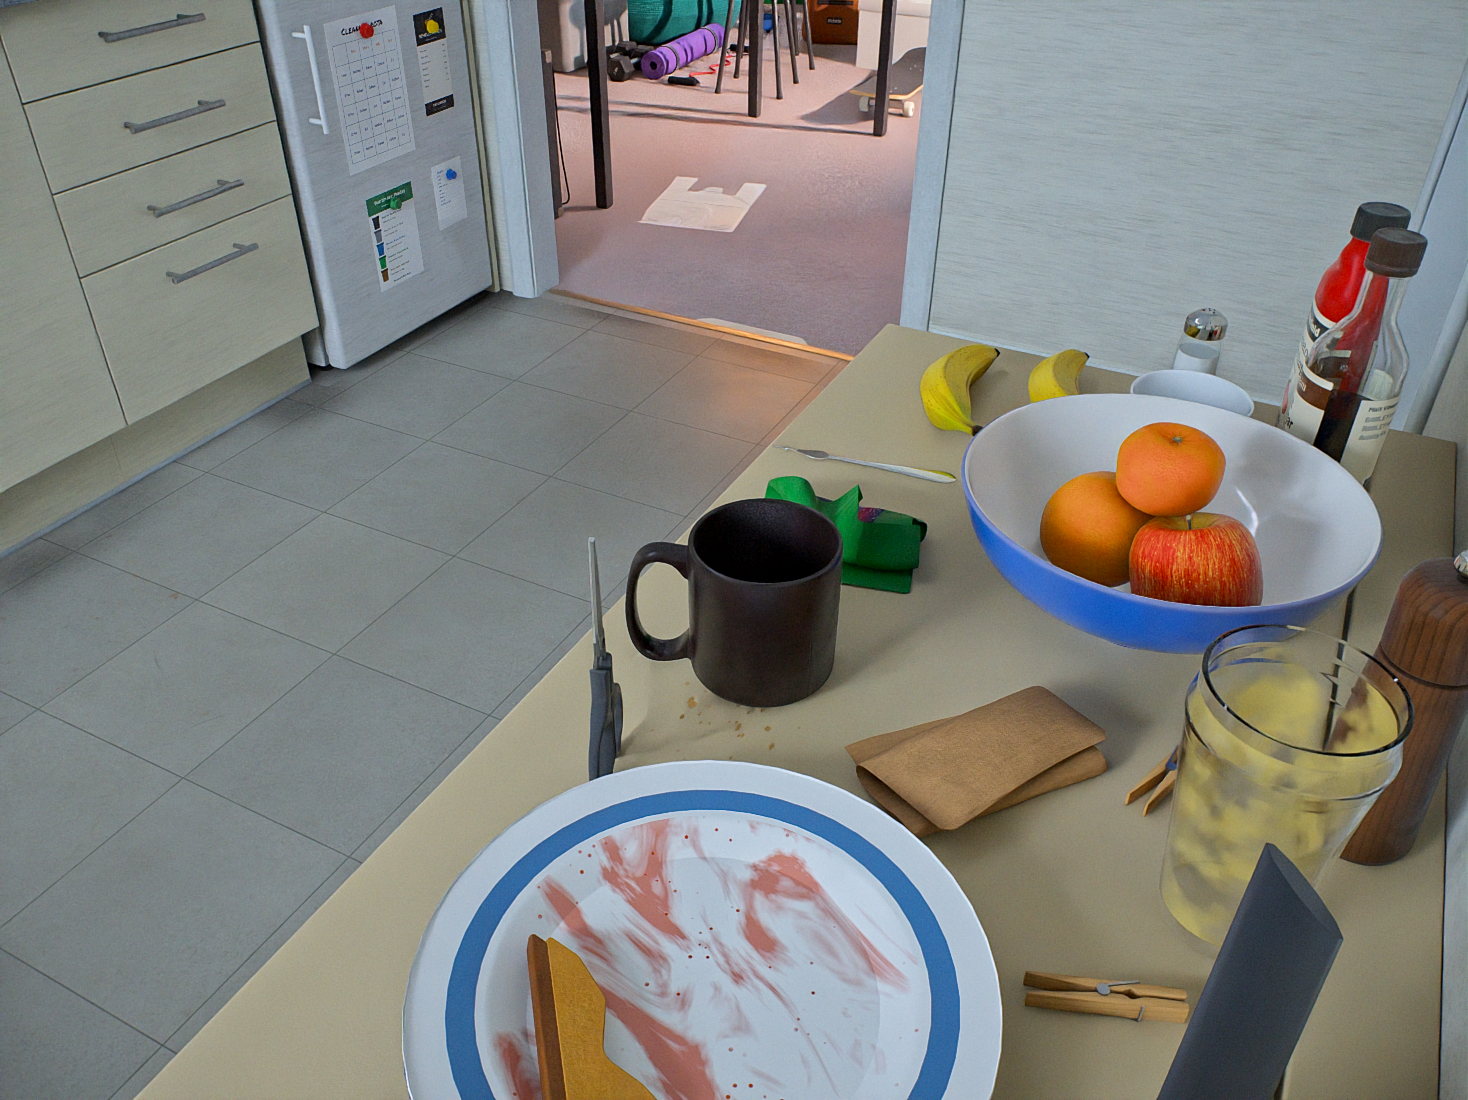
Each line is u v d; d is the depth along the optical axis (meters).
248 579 2.058
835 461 0.943
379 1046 0.528
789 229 3.468
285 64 2.261
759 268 3.224
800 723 0.698
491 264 3.034
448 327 2.902
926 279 2.512
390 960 0.564
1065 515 0.749
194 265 2.223
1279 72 2.030
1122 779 0.663
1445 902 0.596
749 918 0.566
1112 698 0.718
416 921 0.582
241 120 2.229
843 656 0.748
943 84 2.286
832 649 0.708
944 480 0.917
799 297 3.065
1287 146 2.083
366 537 2.164
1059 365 1.006
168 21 1.996
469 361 2.752
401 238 2.674
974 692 0.721
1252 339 2.281
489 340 2.844
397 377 2.683
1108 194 2.265
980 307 2.505
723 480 2.333
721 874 0.587
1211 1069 0.382
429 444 2.440
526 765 0.669
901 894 0.563
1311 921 0.334
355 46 2.401
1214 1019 0.371
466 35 2.715
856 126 4.334
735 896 0.577
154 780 1.671
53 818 1.613
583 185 3.775
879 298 3.062
